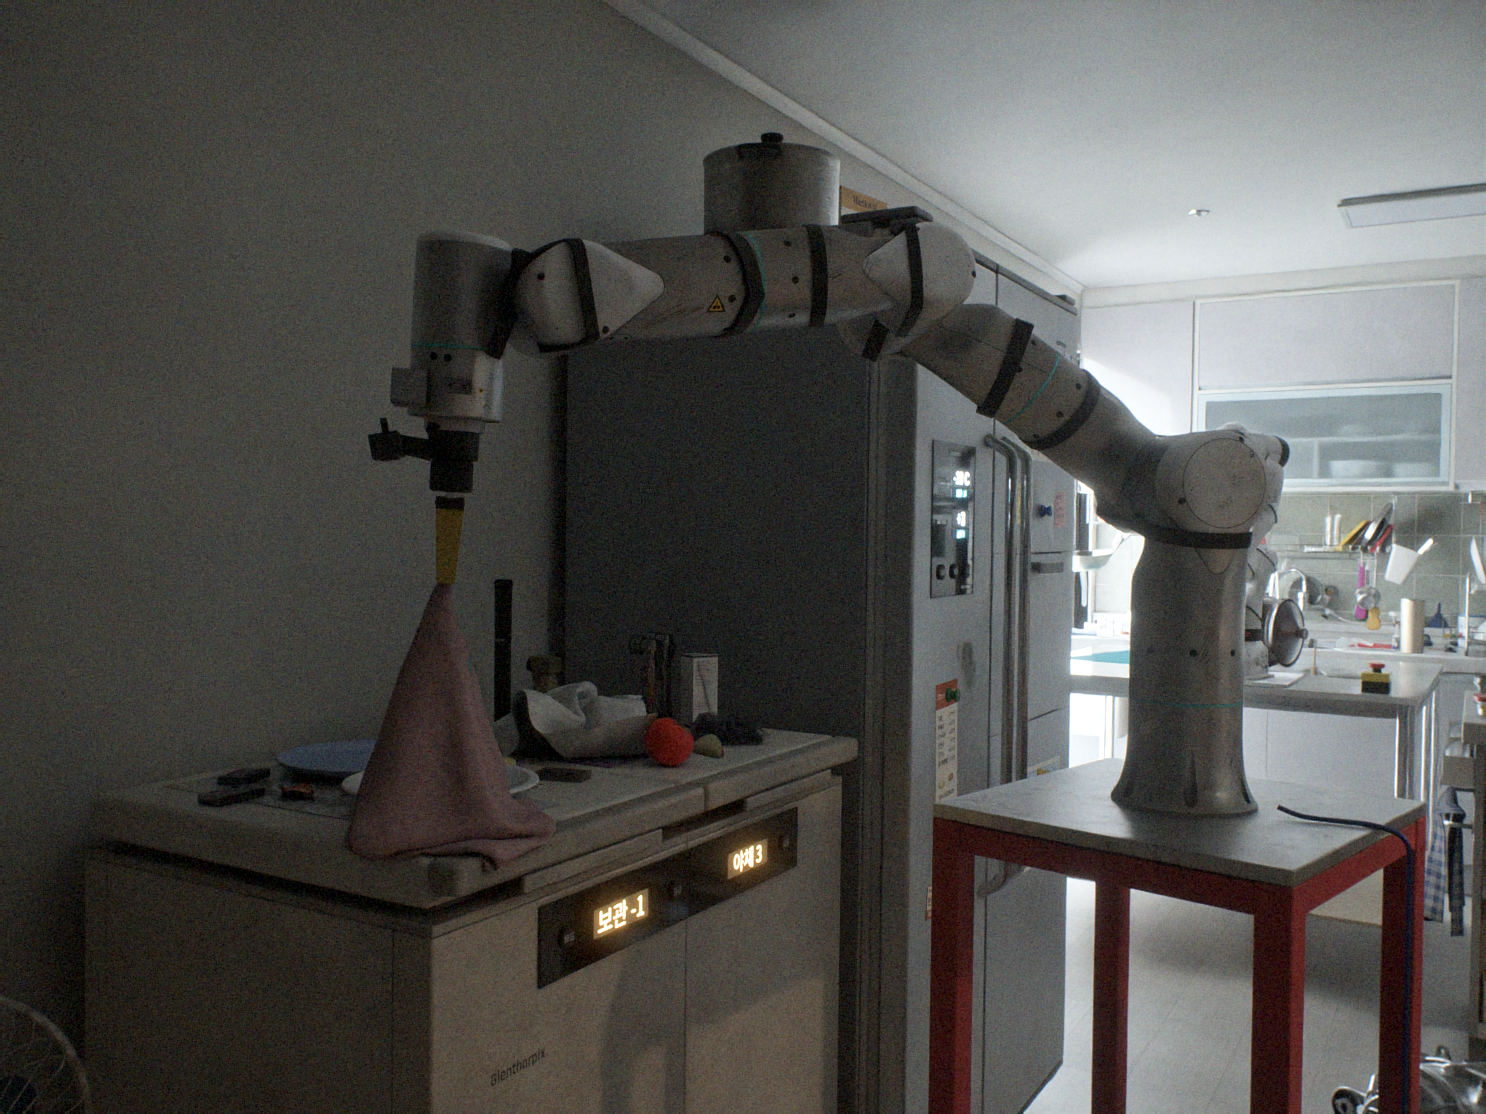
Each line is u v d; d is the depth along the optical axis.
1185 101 3.111
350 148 1.955
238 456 1.792
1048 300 2.588
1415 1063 1.466
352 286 1.964
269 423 1.836
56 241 1.557
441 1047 1.246
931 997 1.435
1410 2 2.524
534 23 2.322
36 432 1.541
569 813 1.446
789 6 2.577
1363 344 4.923
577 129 2.439
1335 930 4.104
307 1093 1.327
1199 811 1.375
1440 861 3.087
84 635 1.600
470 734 1.308
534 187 2.333
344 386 1.955
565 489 2.432
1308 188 3.873
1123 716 4.912
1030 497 2.323
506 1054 1.331
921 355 1.445
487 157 2.222
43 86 1.539
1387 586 5.195
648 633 2.119
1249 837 1.287
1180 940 3.981
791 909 1.882
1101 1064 1.719
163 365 1.687
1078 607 5.737
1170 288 5.317
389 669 2.049
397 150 2.039
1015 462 2.247
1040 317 2.538
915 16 2.619
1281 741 4.765
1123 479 1.473
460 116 2.161
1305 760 4.723
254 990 1.368
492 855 1.247
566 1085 1.421
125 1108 1.487
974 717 2.258
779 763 1.783
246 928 1.373
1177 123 3.278
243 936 1.376
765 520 2.136
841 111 3.216
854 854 2.059
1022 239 4.586
